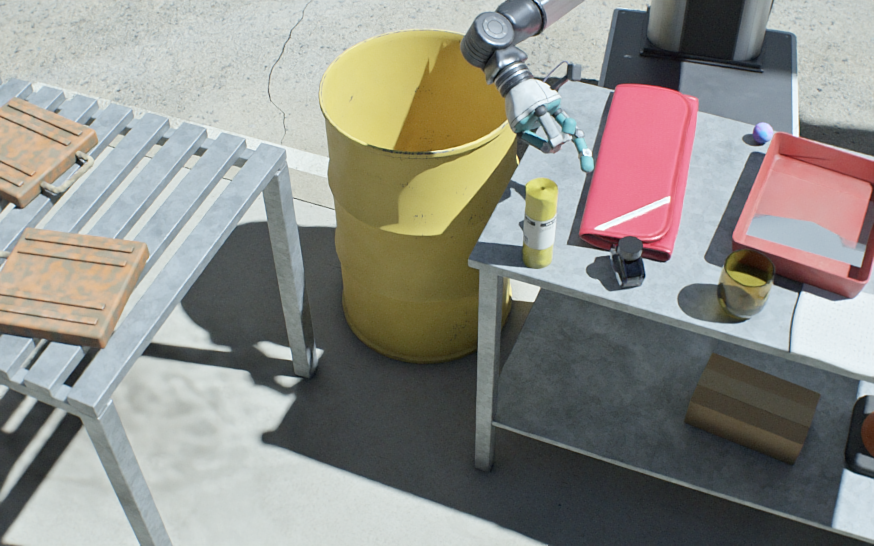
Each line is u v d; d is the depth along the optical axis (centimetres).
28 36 323.1
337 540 205.4
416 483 213.9
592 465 215.9
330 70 207.9
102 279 164.0
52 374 155.5
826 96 295.5
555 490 212.1
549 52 310.2
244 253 257.7
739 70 262.5
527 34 173.9
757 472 193.4
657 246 167.6
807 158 182.4
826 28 318.3
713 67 263.4
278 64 308.7
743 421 192.8
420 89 226.3
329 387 230.4
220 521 208.4
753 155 185.6
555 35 316.0
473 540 204.9
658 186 175.4
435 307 221.6
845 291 160.8
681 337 215.4
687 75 261.2
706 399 196.3
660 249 167.1
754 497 189.8
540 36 315.7
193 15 327.3
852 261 167.0
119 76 307.1
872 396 201.4
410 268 213.1
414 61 220.9
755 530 204.5
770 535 203.6
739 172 182.6
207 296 248.6
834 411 202.0
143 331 160.9
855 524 185.1
